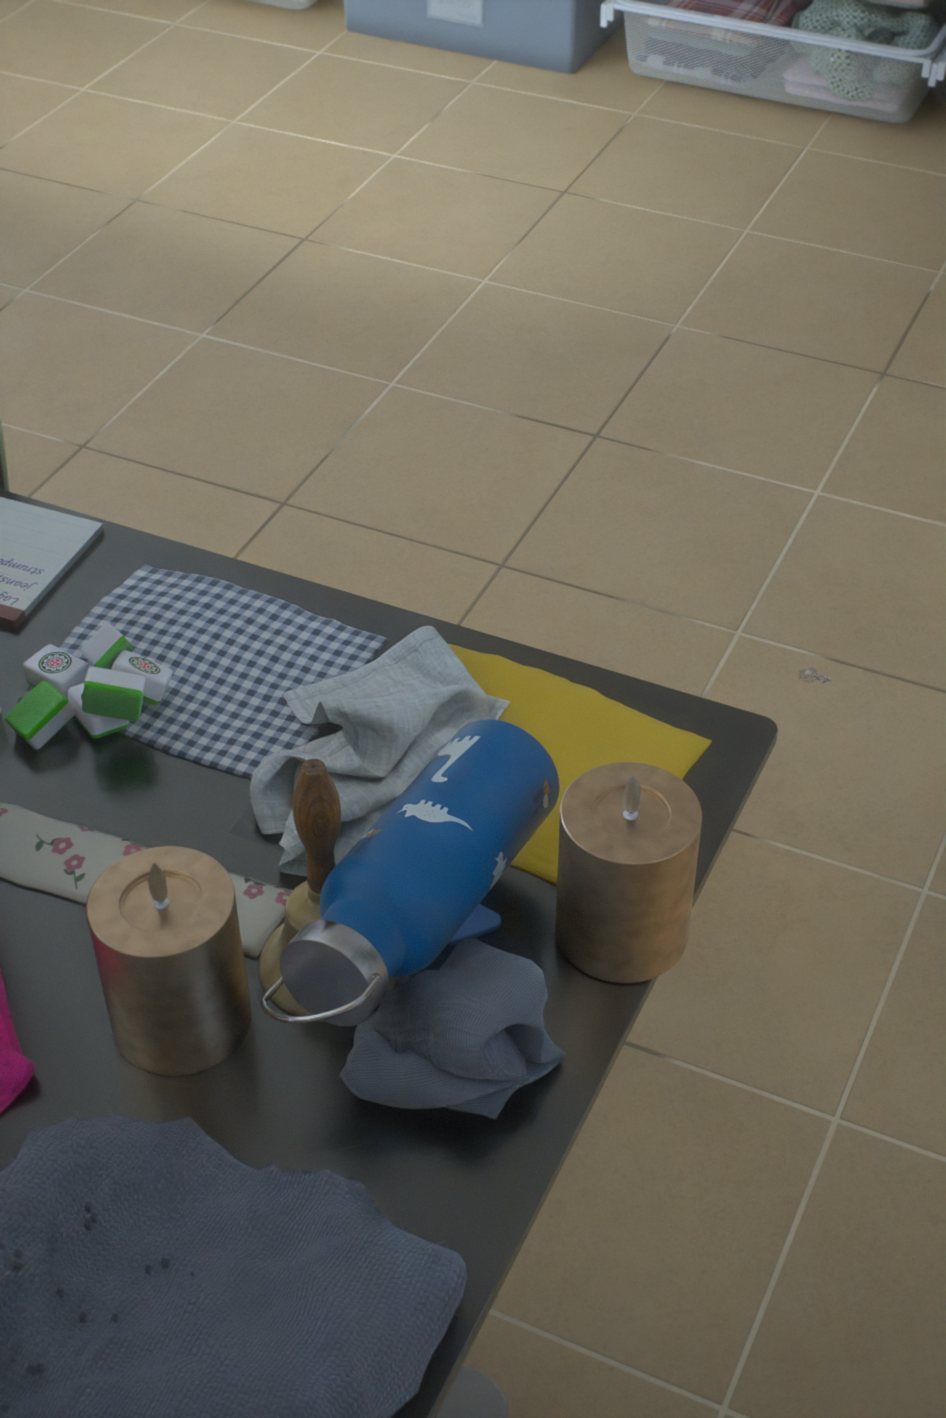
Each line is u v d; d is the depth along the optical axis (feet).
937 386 9.294
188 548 4.528
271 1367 2.747
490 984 3.296
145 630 4.299
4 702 4.129
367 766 3.910
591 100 11.658
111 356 9.542
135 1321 2.860
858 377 9.351
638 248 10.308
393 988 3.417
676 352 9.531
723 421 9.076
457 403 9.209
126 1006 3.285
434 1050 3.243
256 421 9.105
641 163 11.040
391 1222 3.170
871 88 11.148
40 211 10.663
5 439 9.006
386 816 3.392
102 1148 3.126
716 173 10.942
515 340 9.627
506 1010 3.263
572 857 3.383
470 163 11.056
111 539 4.556
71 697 4.044
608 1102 6.187
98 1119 3.246
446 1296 2.942
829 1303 5.650
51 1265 2.894
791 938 6.696
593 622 7.982
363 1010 3.160
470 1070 3.217
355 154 11.151
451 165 11.039
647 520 8.503
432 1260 2.985
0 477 4.818
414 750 3.905
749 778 3.941
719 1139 6.079
